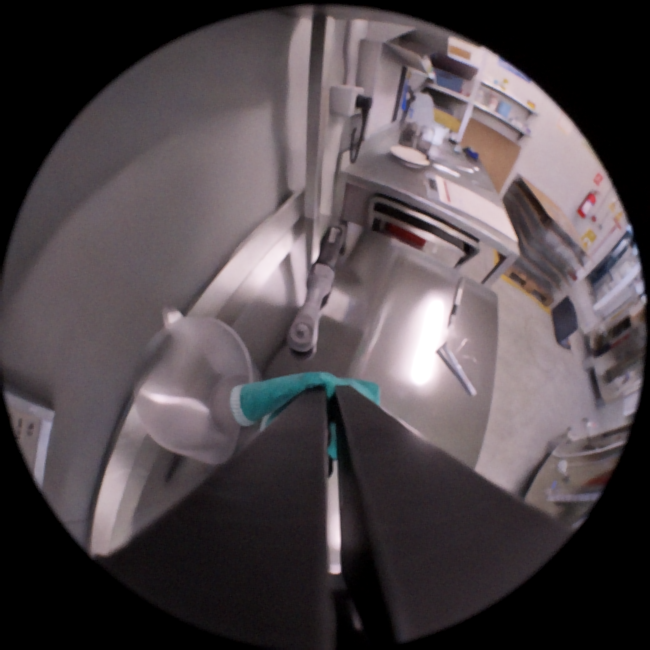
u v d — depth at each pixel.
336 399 0.078
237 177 0.250
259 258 0.380
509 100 0.747
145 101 0.069
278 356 0.311
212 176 0.210
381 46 0.188
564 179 1.006
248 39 0.078
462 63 0.464
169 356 0.255
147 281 0.198
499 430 1.054
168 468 0.223
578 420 1.010
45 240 0.060
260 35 0.080
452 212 0.489
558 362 1.291
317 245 0.410
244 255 0.333
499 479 0.899
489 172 1.678
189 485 0.218
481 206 0.539
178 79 0.075
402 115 0.915
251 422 0.086
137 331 0.208
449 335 0.341
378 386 0.284
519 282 1.676
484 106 1.022
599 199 0.706
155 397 0.246
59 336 0.100
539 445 0.969
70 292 0.104
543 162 1.082
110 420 0.184
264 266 0.381
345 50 0.183
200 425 0.259
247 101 0.167
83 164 0.061
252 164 0.259
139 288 0.190
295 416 0.051
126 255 0.156
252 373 0.298
